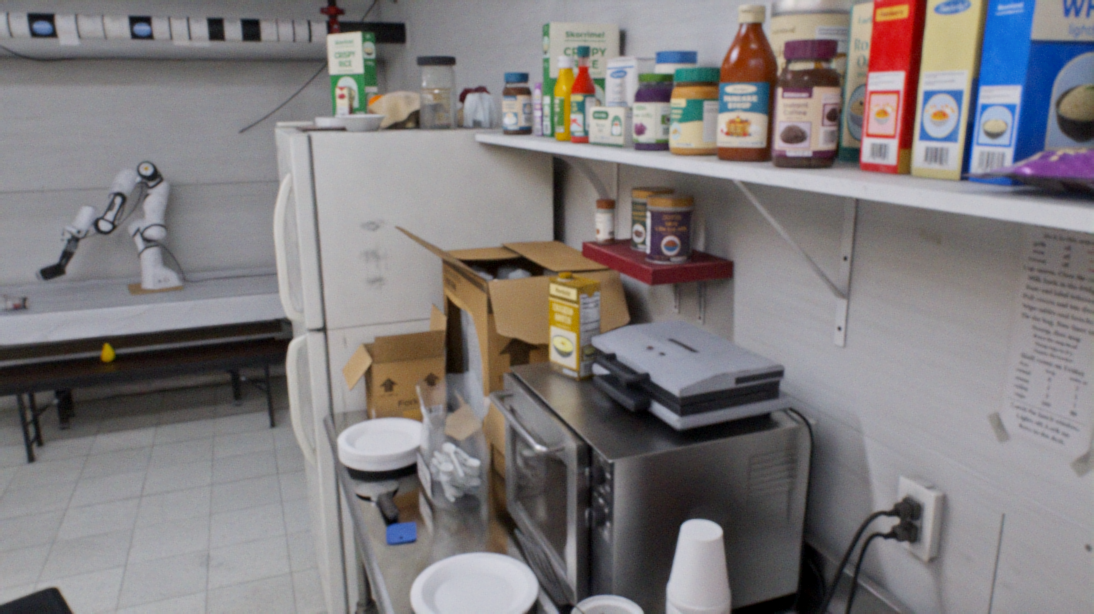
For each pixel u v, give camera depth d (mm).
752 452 1318
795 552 1407
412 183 2301
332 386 2351
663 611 1325
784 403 1349
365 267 2306
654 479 1256
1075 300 994
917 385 1246
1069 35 815
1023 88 813
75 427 4512
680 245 1645
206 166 4876
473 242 2410
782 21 1224
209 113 4816
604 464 1258
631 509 1253
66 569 3134
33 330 4016
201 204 4914
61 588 3011
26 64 4425
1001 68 834
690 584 1117
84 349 4482
